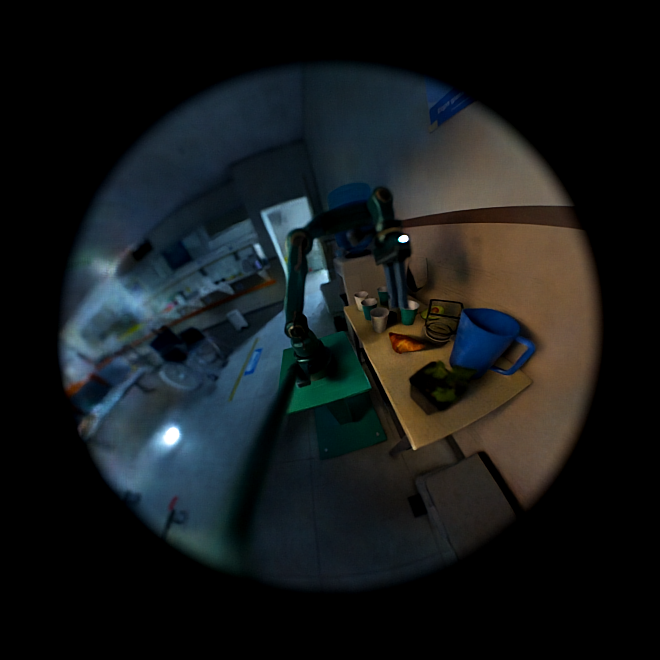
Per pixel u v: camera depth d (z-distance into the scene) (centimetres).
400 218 56.0
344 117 51.8
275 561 31.4
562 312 14.1
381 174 53.3
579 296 10.7
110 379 119.8
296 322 35.3
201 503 53.2
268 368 155.2
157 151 71.2
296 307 32.7
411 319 49.5
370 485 56.5
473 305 36.5
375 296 88.2
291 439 86.8
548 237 13.1
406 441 33.1
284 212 457.3
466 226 29.8
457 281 40.0
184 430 102.9
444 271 44.1
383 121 33.9
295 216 472.4
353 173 77.0
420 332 47.1
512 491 21.9
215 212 226.5
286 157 169.4
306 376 37.2
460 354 28.4
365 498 52.0
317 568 28.9
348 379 42.6
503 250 22.9
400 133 31.6
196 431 101.1
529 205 13.9
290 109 93.5
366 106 34.9
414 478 53.4
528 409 22.1
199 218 225.6
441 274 46.0
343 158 79.3
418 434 23.6
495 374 26.6
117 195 81.7
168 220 207.2
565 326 13.8
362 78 25.6
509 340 18.4
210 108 59.4
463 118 14.4
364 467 64.6
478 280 32.4
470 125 14.4
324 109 64.0
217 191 205.3
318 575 26.3
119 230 136.0
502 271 24.8
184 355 127.7
